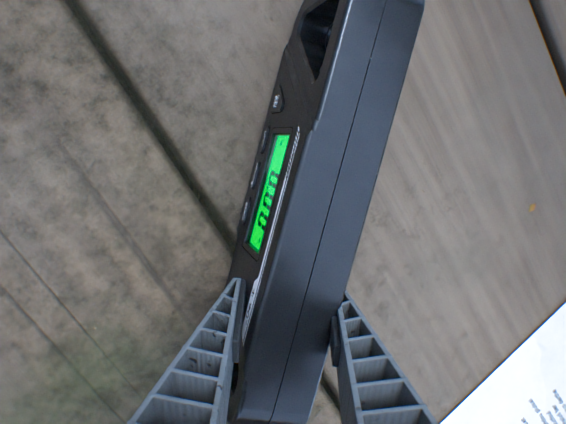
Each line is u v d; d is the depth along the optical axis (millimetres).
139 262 197
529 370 264
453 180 234
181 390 131
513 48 233
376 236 226
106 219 190
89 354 196
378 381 128
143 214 194
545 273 259
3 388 189
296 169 149
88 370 197
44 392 193
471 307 248
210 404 118
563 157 251
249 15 195
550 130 246
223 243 208
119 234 193
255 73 199
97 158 186
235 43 195
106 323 196
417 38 217
